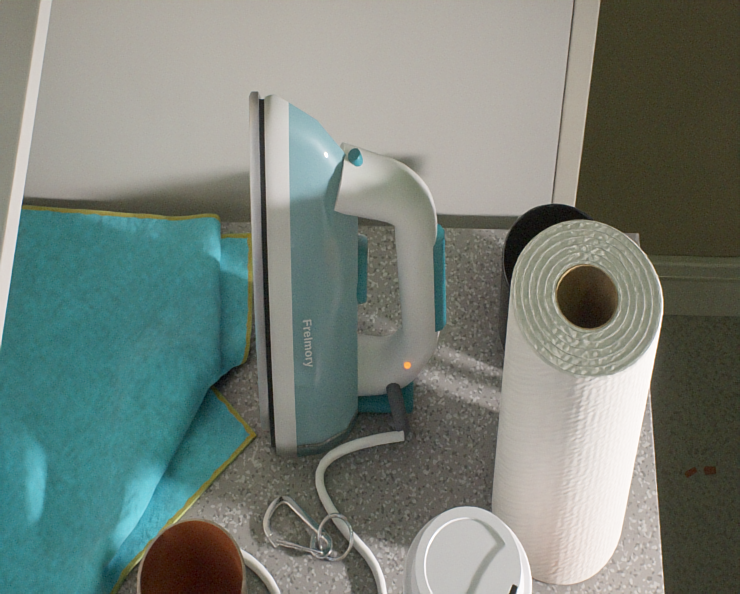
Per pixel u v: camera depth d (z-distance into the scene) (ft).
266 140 3.814
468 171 4.706
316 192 3.893
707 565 7.601
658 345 8.166
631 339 3.680
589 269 3.784
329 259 4.002
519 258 3.783
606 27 7.049
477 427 4.432
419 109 4.546
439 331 4.576
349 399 4.319
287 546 4.256
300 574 4.225
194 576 4.172
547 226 4.509
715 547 7.645
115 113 4.588
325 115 4.571
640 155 7.564
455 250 4.705
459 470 4.370
